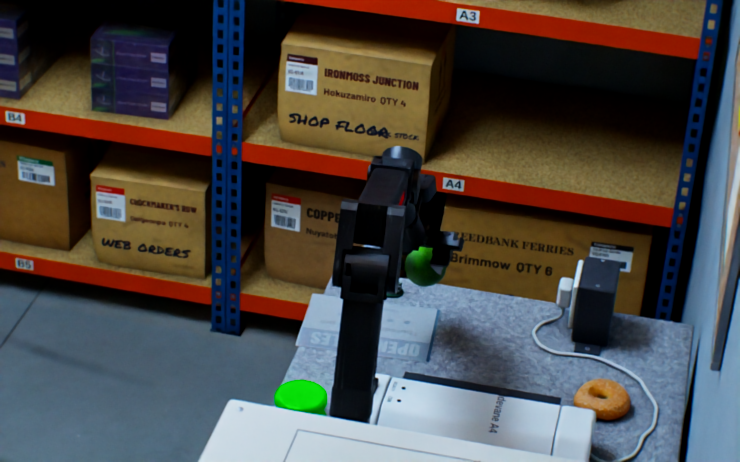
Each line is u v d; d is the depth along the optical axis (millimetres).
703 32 3577
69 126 4063
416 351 2687
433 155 3969
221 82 3905
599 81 4320
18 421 3910
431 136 3971
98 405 3982
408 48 3865
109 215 4200
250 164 4681
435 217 4566
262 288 4222
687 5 3745
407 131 3895
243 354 4195
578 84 4338
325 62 3855
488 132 4084
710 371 2236
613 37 3633
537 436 2382
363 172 3944
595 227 3918
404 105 3862
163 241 4207
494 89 4291
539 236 3958
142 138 4033
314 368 2636
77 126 4057
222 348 4213
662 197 3853
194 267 4231
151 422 3938
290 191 4115
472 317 2782
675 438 2524
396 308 2791
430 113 3893
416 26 3974
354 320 2227
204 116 4082
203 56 4374
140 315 4319
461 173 3901
